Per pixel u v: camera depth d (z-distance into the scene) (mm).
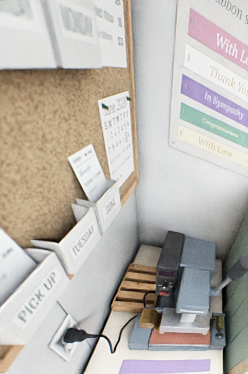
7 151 195
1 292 202
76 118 287
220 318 607
